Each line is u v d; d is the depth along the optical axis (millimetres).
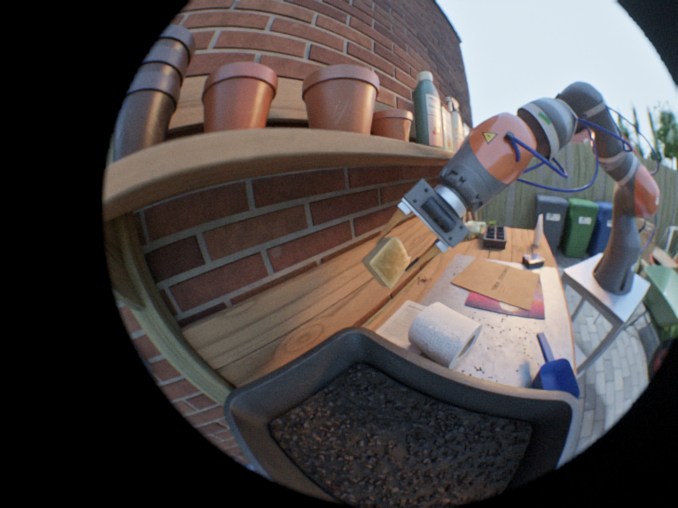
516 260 610
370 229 471
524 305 363
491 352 259
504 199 2693
